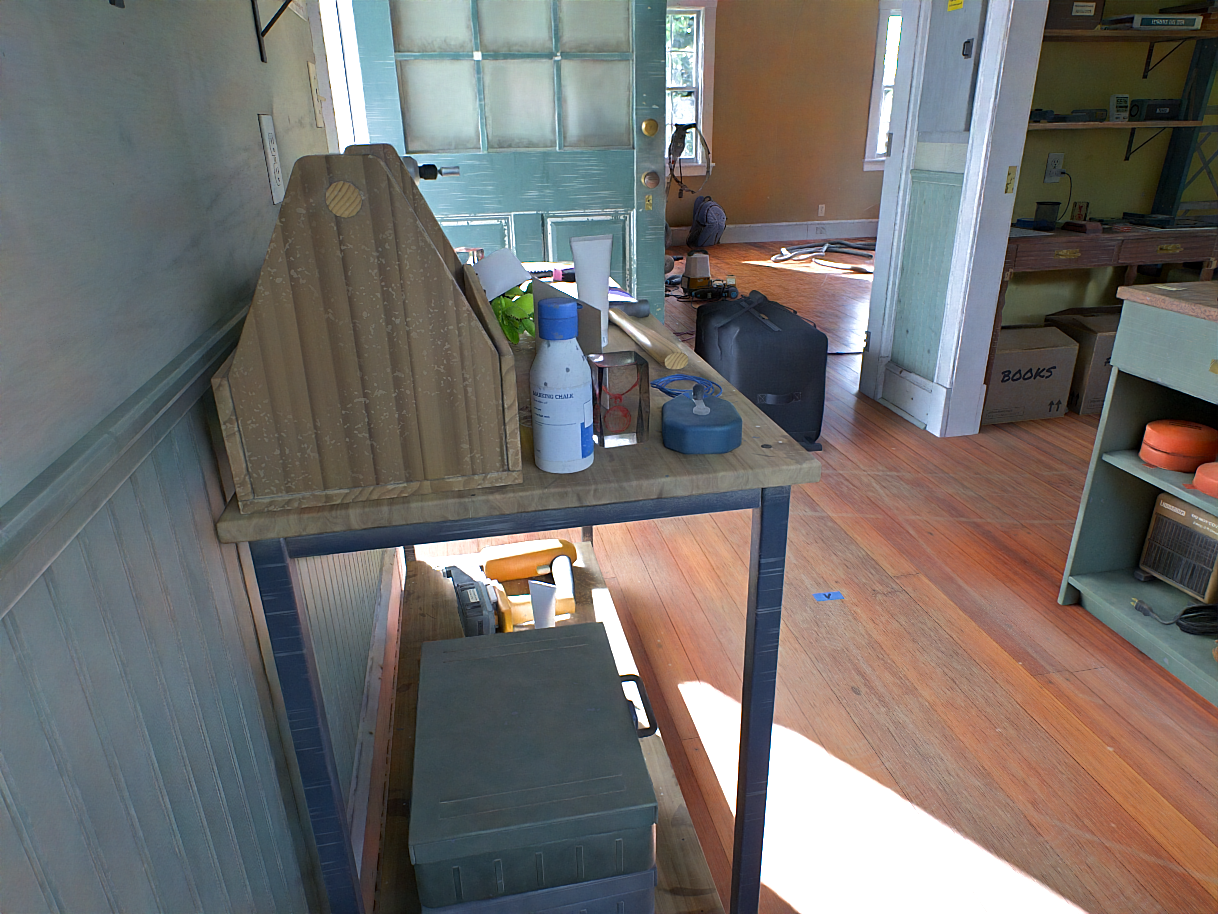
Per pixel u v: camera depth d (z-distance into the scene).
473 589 1.710
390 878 1.145
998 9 2.553
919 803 1.433
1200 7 2.940
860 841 1.359
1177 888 1.267
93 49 0.564
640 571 2.193
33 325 0.450
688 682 1.754
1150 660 1.800
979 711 1.654
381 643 1.618
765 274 6.483
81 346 0.505
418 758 1.034
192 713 0.626
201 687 0.650
